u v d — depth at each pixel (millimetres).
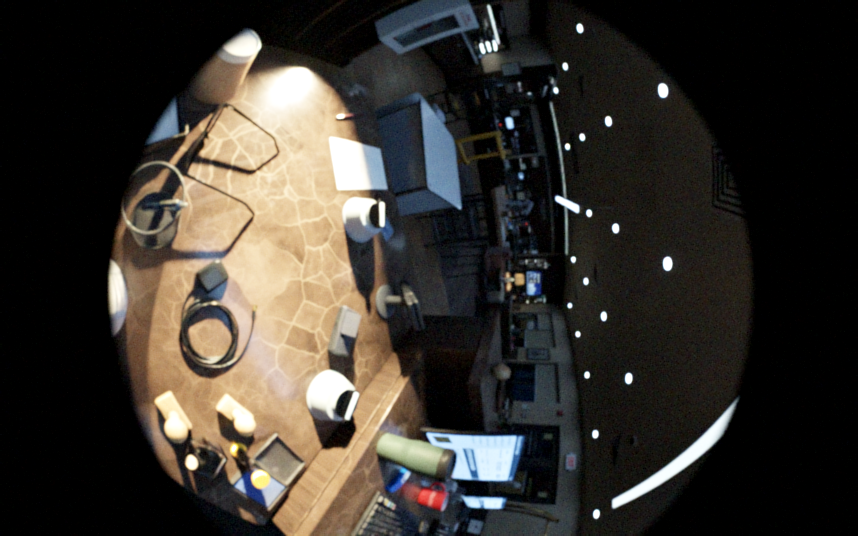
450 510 912
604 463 1990
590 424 3079
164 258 146
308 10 412
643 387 1600
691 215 868
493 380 661
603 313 3234
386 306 631
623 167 1865
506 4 1532
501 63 3100
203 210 195
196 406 169
